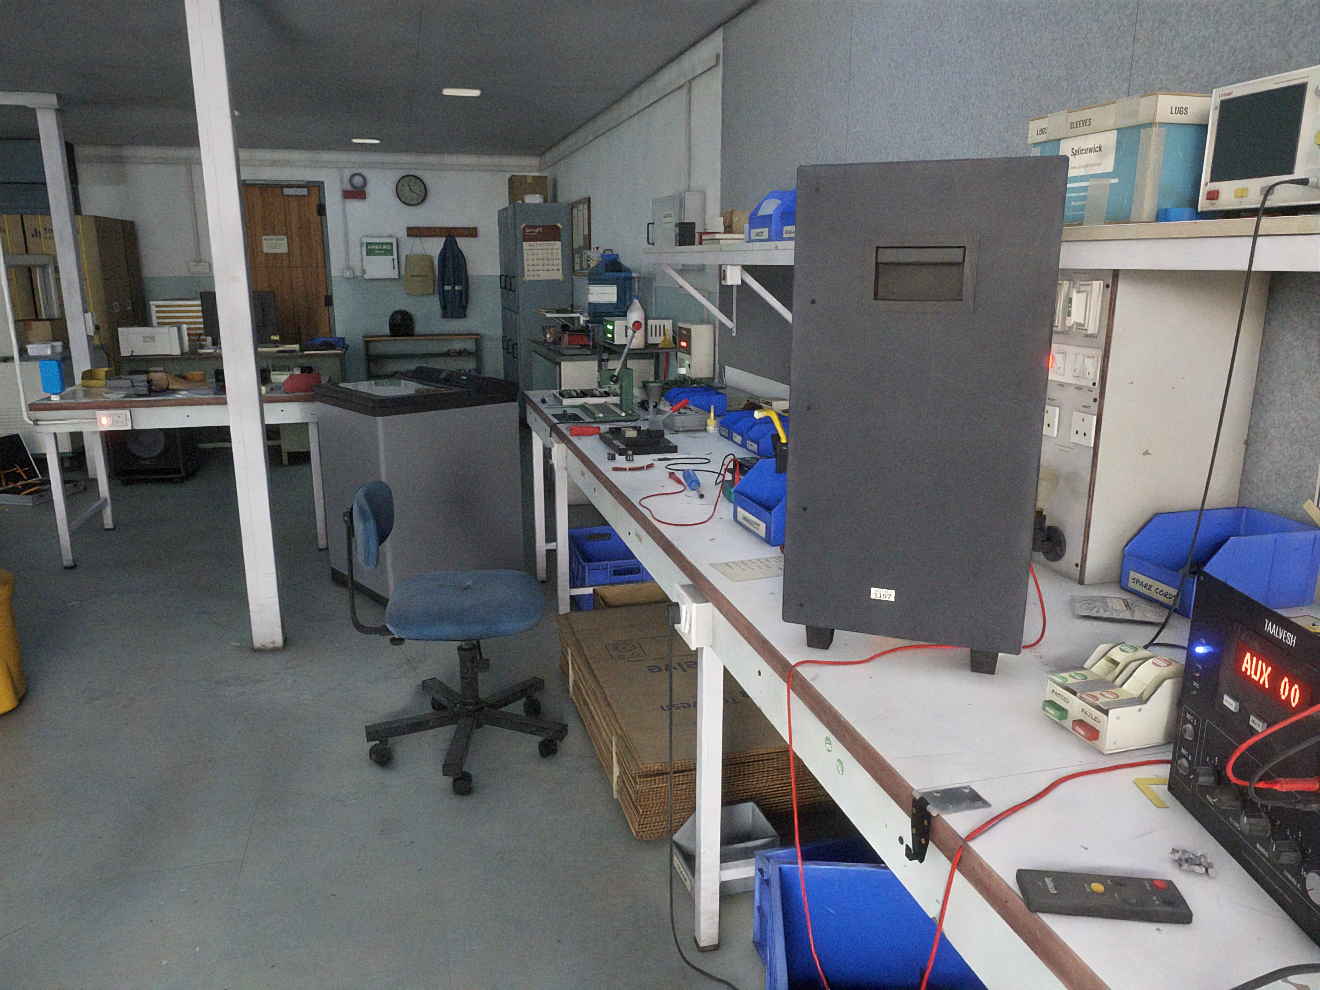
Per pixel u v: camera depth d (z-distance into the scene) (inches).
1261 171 45.18
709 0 141.36
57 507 167.91
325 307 345.07
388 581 146.87
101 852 88.90
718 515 80.38
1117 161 54.92
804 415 48.78
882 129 108.22
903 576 48.66
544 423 137.55
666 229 180.22
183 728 112.44
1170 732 42.10
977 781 39.37
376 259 340.86
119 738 110.10
